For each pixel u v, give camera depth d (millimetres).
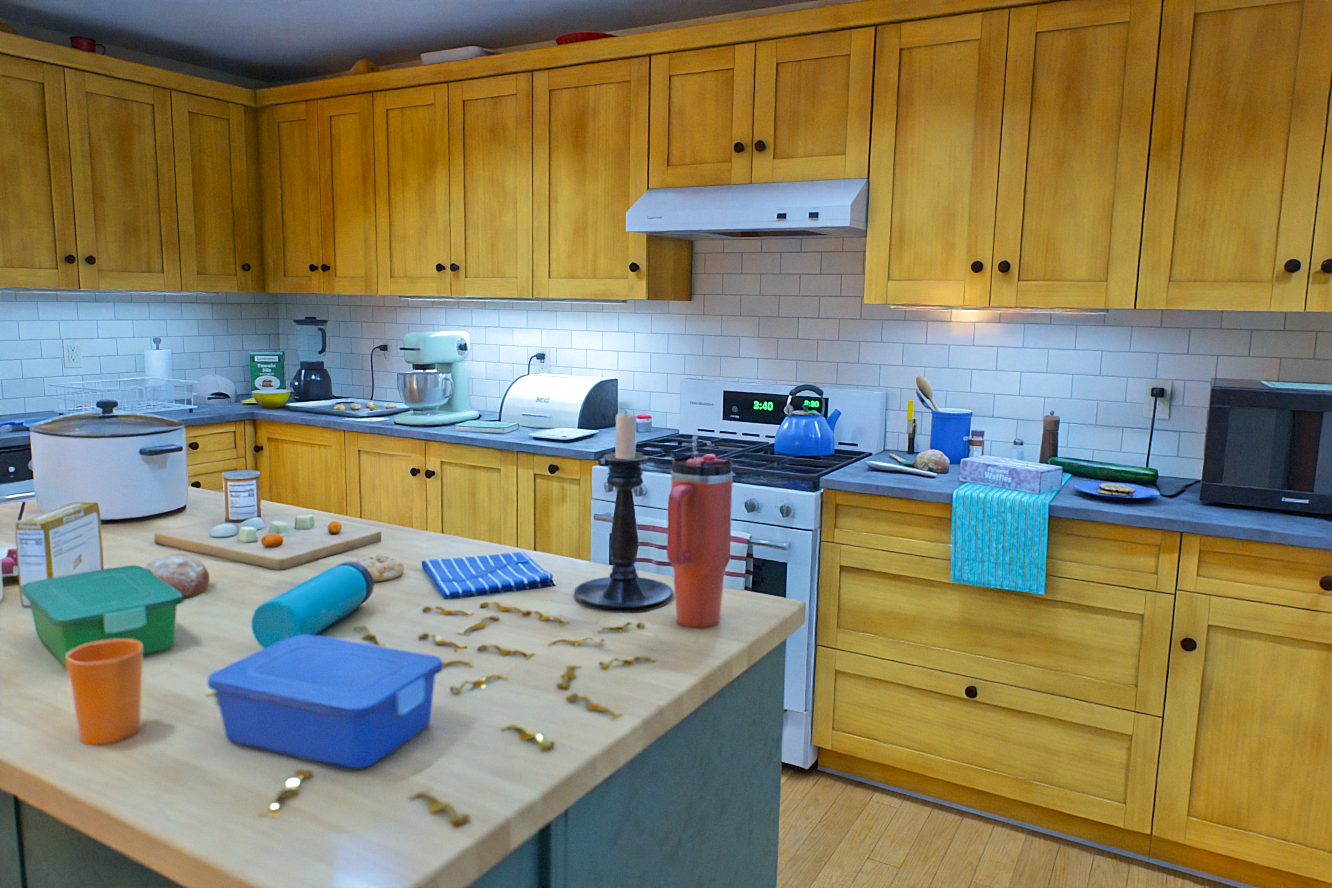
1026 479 2434
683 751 1230
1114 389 2786
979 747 2514
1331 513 2196
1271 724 2164
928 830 2510
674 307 3504
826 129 2812
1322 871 2140
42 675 1179
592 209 3263
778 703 1513
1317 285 2245
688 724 1235
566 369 3788
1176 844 2348
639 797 1137
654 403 3597
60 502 1938
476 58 3403
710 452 3096
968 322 2975
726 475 1361
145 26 3562
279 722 976
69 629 1177
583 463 3055
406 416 3508
